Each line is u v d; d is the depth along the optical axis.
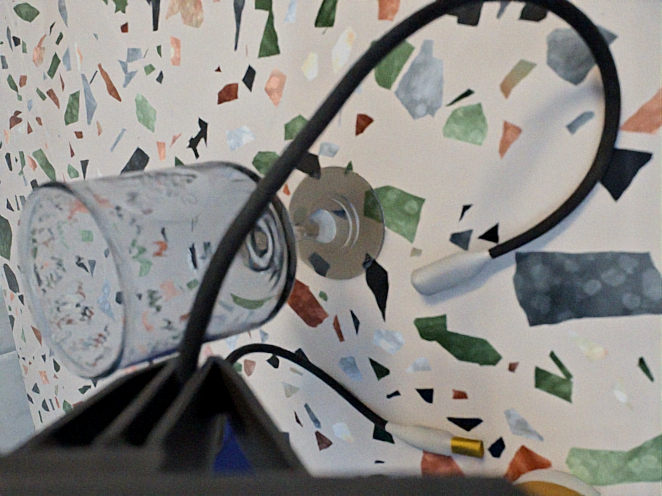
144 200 0.126
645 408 0.178
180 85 0.293
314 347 0.269
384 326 0.238
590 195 0.175
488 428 0.216
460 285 0.210
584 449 0.193
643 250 0.169
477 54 0.188
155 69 0.303
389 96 0.213
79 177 0.382
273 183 0.105
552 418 0.198
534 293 0.193
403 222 0.221
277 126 0.254
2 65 0.420
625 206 0.169
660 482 0.180
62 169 0.395
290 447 0.084
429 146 0.207
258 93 0.258
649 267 0.168
